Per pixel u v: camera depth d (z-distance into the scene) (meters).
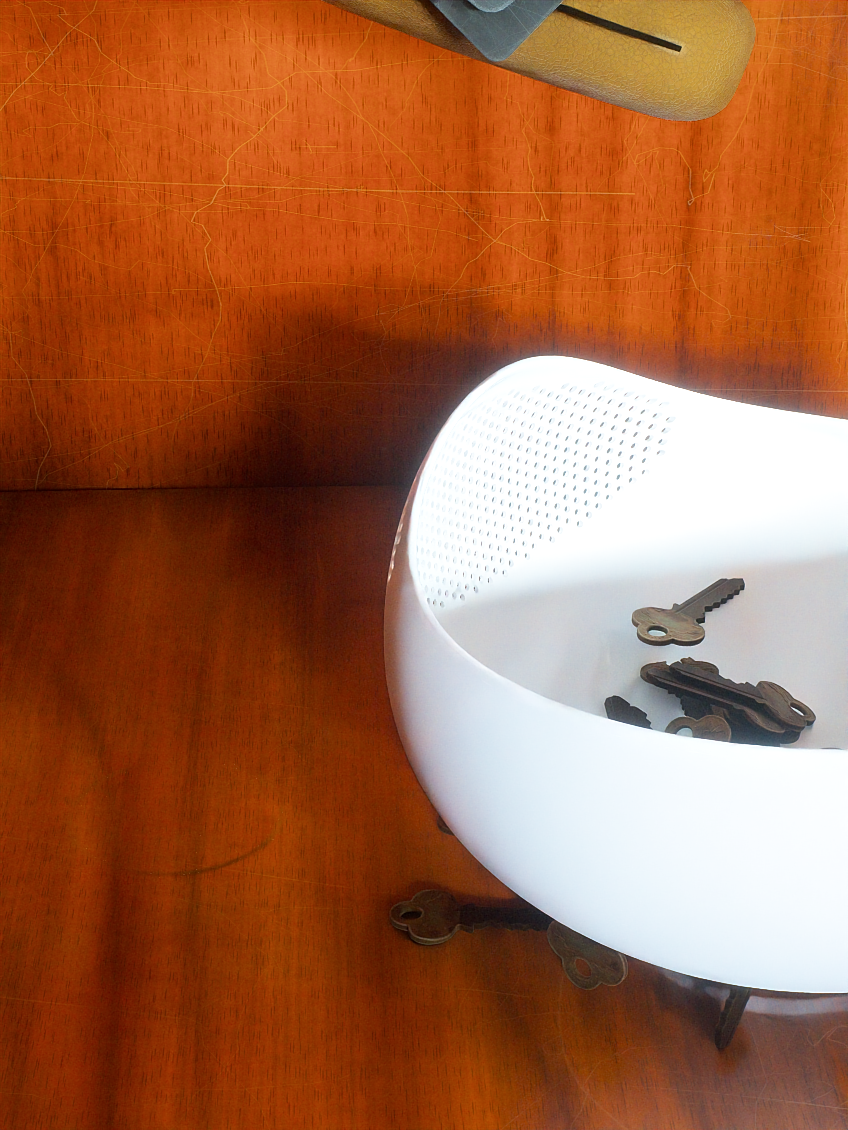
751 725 0.702
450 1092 0.576
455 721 0.559
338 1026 0.601
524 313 0.905
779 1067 0.586
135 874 0.668
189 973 0.623
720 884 0.525
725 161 0.880
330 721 0.751
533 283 0.899
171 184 0.876
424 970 0.624
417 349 0.909
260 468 0.930
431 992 0.615
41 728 0.747
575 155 0.877
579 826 0.536
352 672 0.782
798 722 0.699
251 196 0.879
